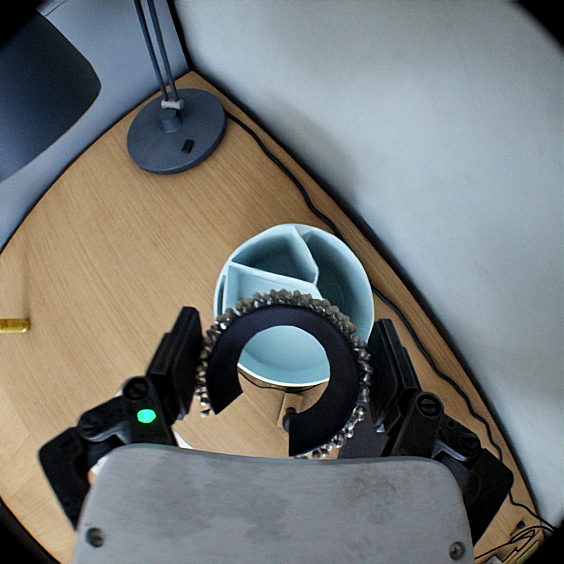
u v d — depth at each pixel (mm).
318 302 116
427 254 310
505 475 57
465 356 382
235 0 196
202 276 369
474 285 262
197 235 374
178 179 380
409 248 339
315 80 239
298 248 268
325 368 275
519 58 72
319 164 381
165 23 281
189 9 260
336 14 145
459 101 134
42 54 78
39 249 365
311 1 147
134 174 379
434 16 93
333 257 302
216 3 218
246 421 354
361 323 275
